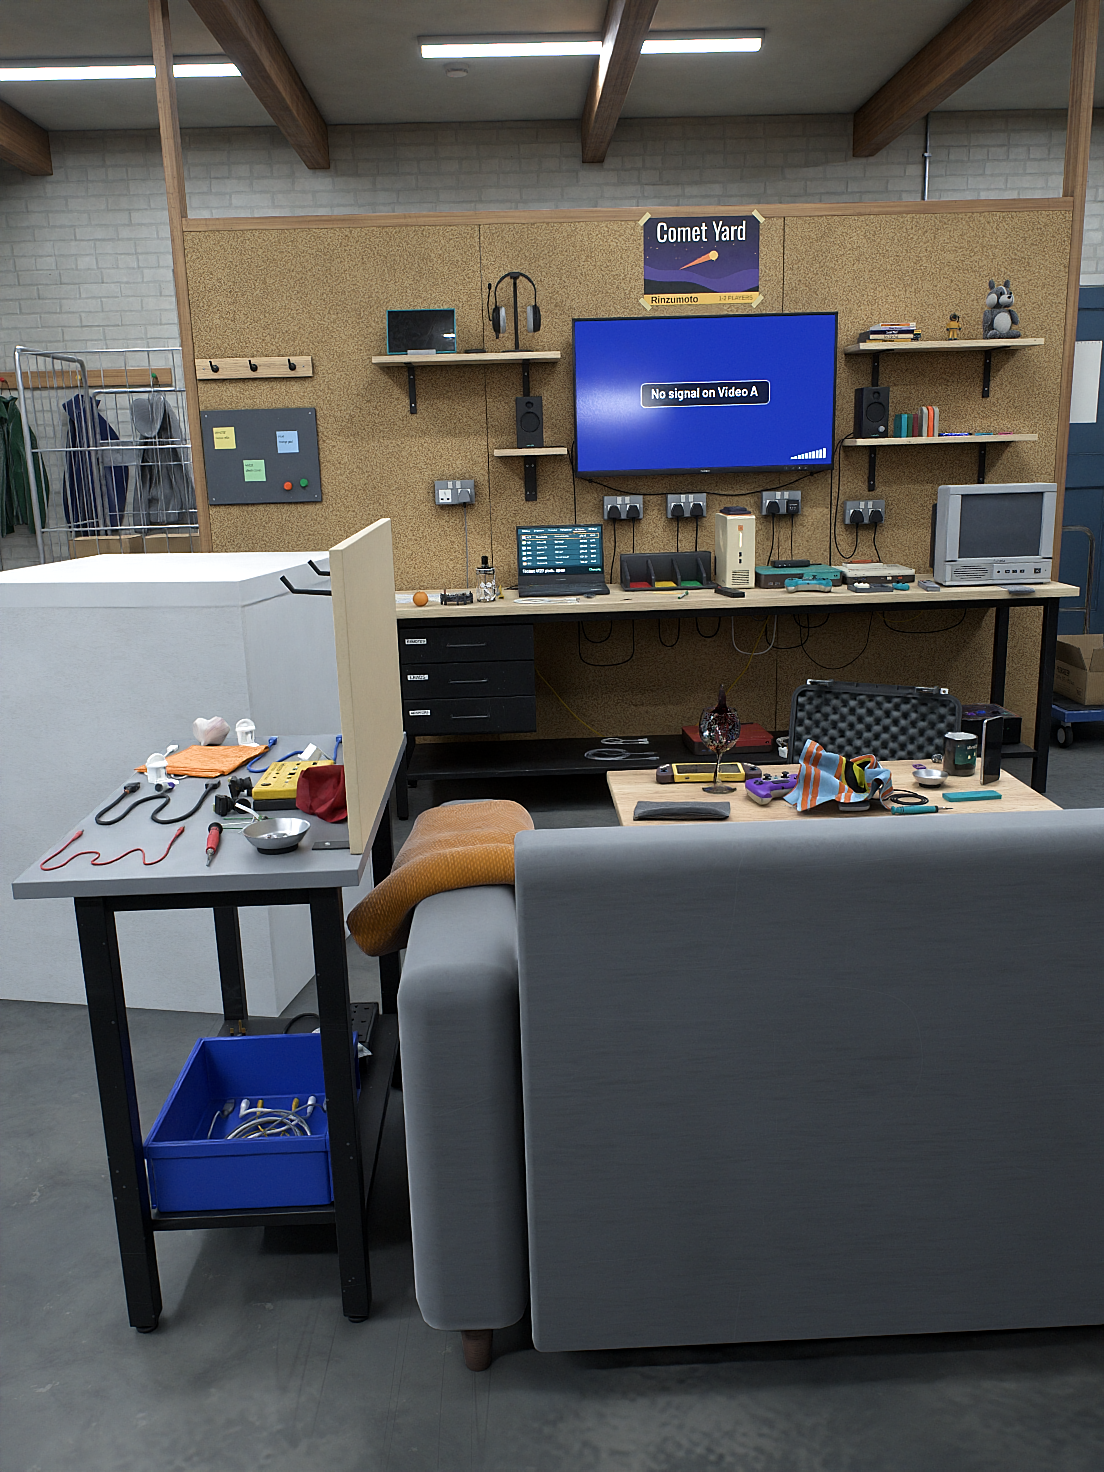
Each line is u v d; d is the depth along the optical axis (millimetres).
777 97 6260
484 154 6602
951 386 4505
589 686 4730
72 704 2721
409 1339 1788
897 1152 1578
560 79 5842
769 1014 1524
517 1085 1581
